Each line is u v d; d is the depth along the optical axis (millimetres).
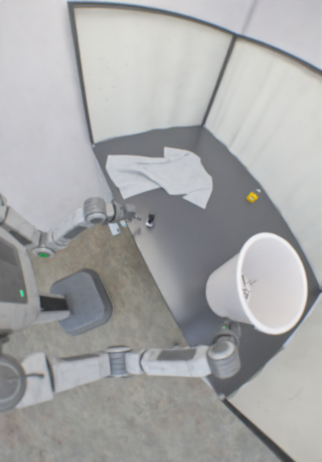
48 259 1321
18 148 593
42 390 186
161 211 694
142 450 761
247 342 525
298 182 631
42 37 264
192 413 952
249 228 726
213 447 799
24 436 640
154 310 1288
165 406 968
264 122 640
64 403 862
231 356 260
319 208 570
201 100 837
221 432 869
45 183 895
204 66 599
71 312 960
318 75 299
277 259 458
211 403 998
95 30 312
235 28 425
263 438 199
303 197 638
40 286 1220
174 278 594
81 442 725
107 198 1268
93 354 362
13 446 572
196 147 910
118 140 852
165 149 858
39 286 1219
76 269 1329
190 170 813
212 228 695
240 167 900
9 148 559
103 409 898
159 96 725
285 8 253
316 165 505
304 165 559
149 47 440
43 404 816
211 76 677
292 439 170
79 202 1250
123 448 753
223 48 510
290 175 655
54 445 665
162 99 749
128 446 767
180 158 841
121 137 867
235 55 519
